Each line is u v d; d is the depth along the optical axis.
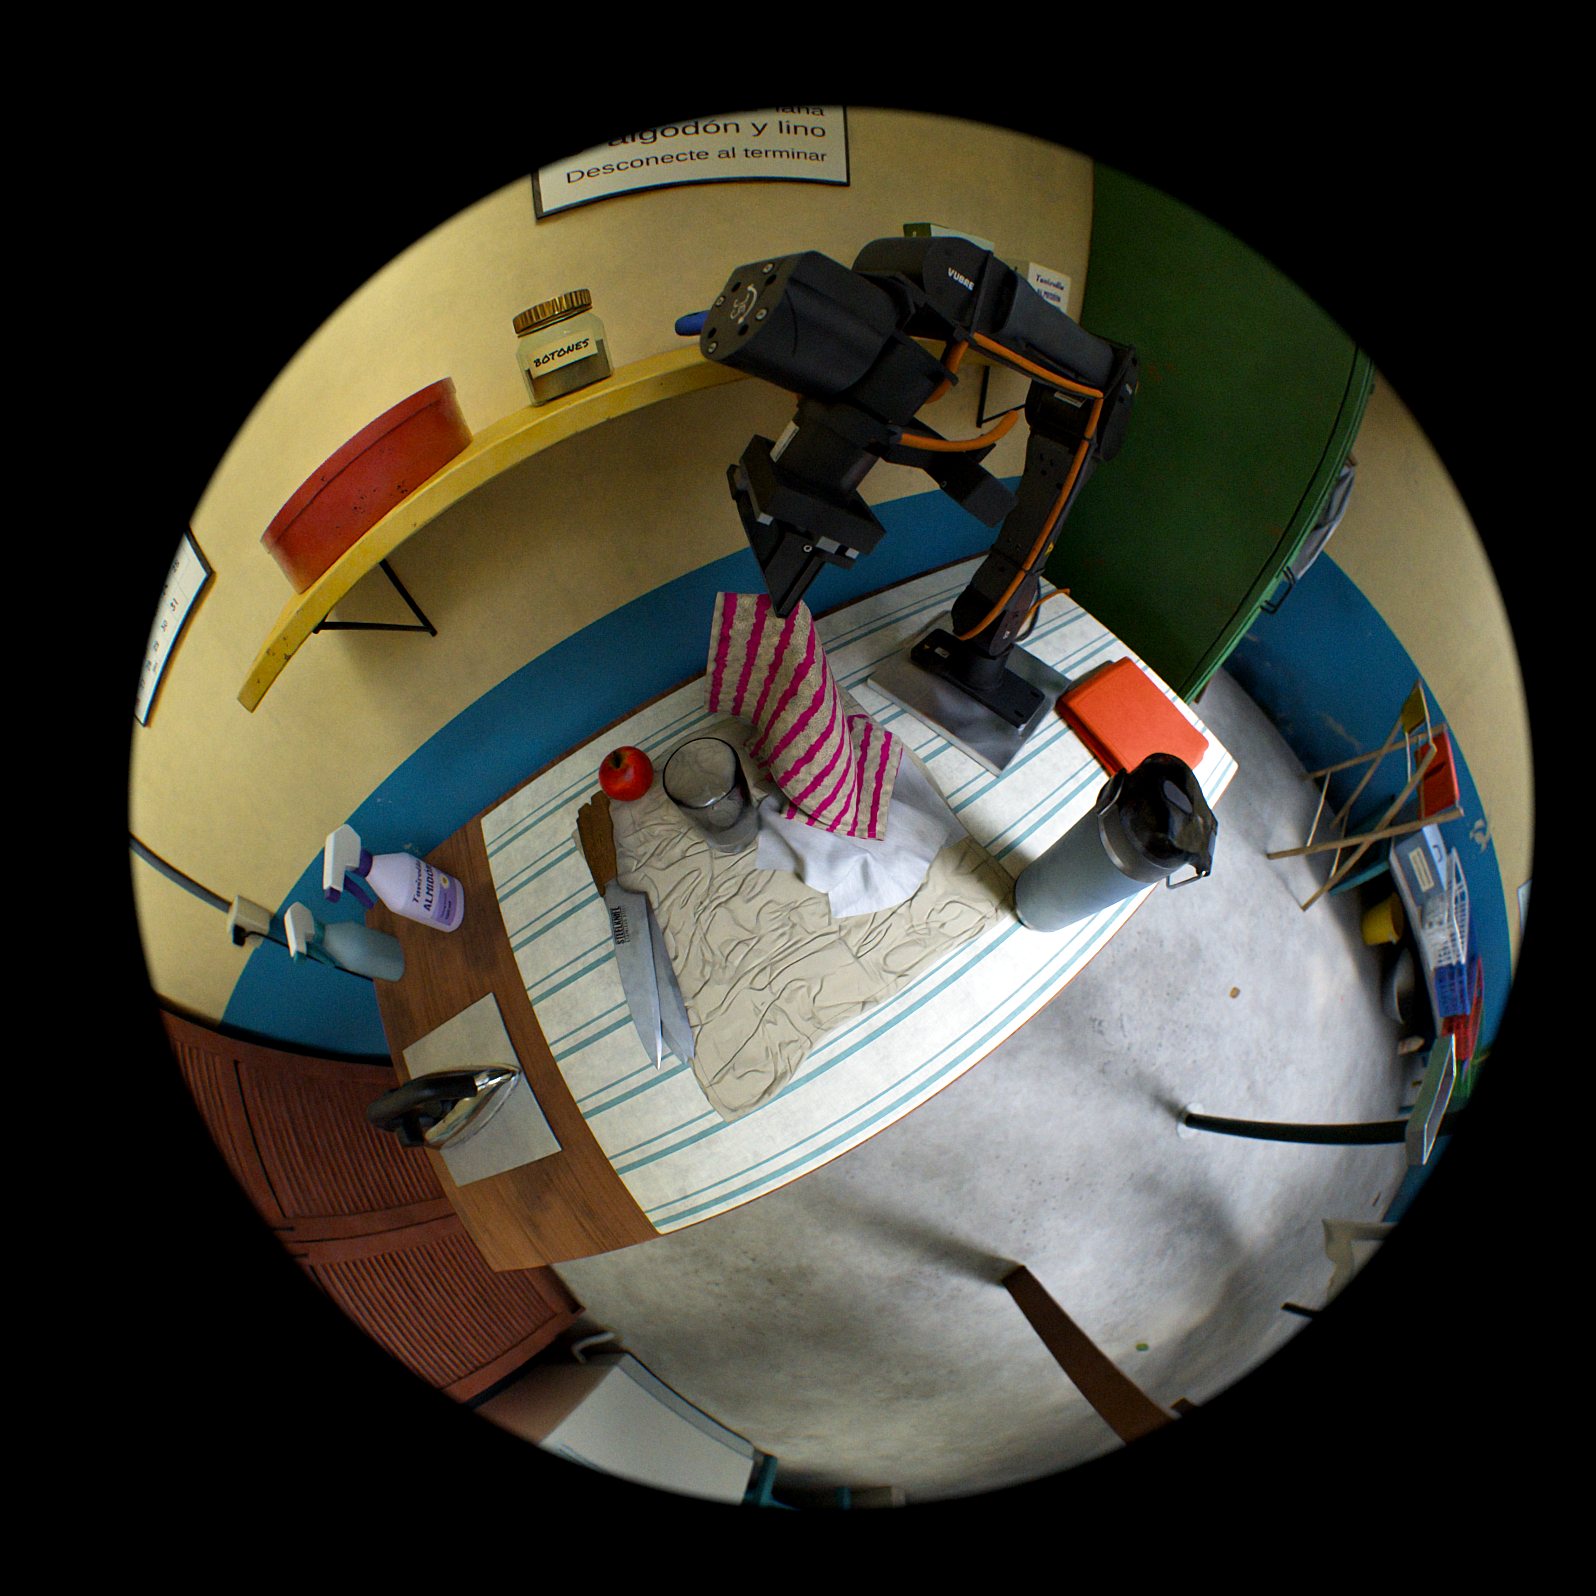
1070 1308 0.634
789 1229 0.890
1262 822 1.375
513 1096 0.371
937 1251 0.834
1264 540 0.364
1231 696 1.686
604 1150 0.348
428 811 0.478
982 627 0.435
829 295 0.093
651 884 0.484
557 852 0.503
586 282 0.135
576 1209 0.316
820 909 0.468
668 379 0.163
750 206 0.114
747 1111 0.375
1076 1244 0.778
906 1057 0.399
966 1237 0.850
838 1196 0.942
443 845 0.525
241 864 0.209
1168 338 0.243
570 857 0.500
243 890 0.221
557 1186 0.328
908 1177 0.961
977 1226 0.865
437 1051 0.384
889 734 0.520
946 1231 0.867
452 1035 0.397
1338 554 0.770
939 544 0.705
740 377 0.183
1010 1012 0.412
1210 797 0.510
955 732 0.541
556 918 0.466
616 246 0.111
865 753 0.513
